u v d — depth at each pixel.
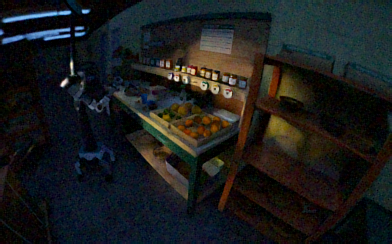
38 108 1.797
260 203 1.167
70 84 1.057
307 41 0.878
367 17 0.490
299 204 1.121
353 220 0.859
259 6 1.022
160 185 1.813
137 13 2.353
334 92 0.855
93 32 5.283
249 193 1.264
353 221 0.859
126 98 1.807
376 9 0.421
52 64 8.544
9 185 0.610
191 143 1.070
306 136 1.116
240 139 1.121
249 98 0.973
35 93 1.679
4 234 0.368
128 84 1.534
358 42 0.606
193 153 1.025
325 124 0.746
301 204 1.090
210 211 1.553
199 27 1.529
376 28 0.475
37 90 1.877
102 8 3.808
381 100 0.586
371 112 0.673
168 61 1.836
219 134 1.182
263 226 1.272
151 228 1.307
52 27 4.452
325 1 0.650
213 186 1.599
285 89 1.145
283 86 1.149
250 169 1.543
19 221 0.557
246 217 1.372
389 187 0.609
